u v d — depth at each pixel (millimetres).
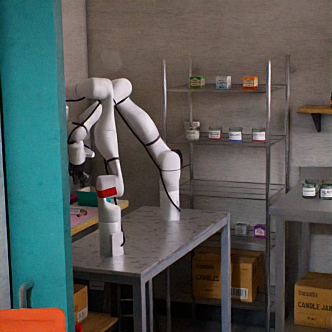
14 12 2090
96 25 5308
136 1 5183
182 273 5391
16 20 2091
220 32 5024
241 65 5012
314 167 4940
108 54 5313
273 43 4919
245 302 5267
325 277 4733
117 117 5366
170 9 5112
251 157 5089
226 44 5023
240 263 4768
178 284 5415
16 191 2178
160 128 5272
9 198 2190
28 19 2079
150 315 4582
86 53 5354
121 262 3520
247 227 4945
